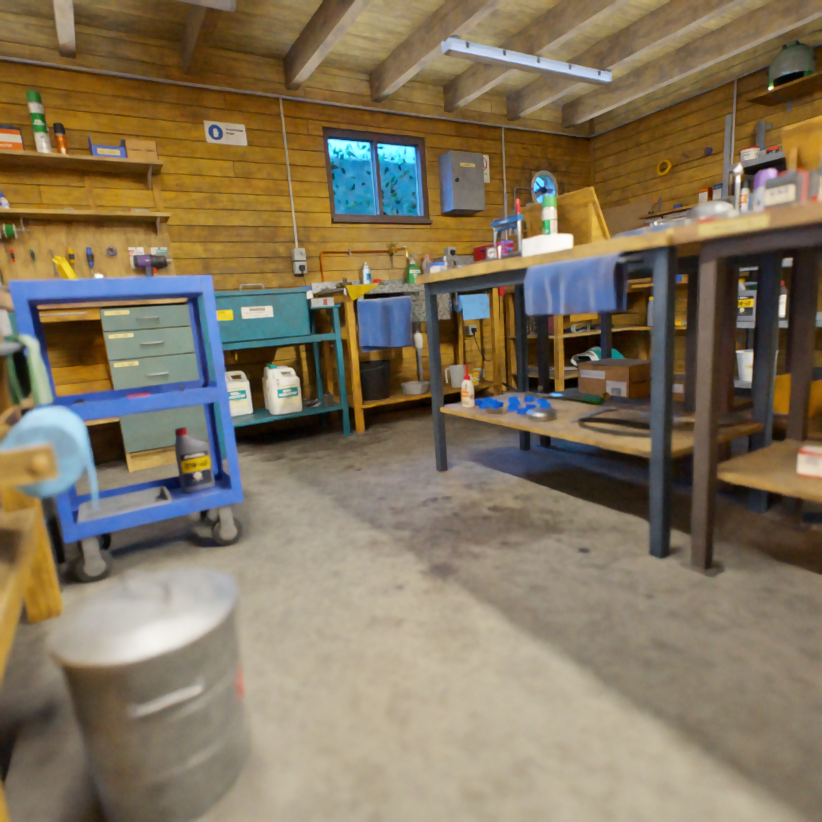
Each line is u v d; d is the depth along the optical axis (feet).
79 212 8.998
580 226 7.668
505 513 6.258
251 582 5.060
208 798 2.706
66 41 8.693
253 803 2.742
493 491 7.026
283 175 11.250
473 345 14.330
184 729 2.562
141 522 5.333
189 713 2.558
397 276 12.910
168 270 10.327
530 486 7.111
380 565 5.202
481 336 14.423
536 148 14.504
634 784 2.689
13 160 8.723
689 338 6.490
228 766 2.795
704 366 4.333
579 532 5.603
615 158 14.819
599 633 3.902
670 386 4.638
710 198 12.340
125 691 2.416
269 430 11.826
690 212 5.387
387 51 10.935
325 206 11.791
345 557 5.431
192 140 10.330
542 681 3.454
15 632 4.520
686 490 6.558
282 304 9.861
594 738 2.982
